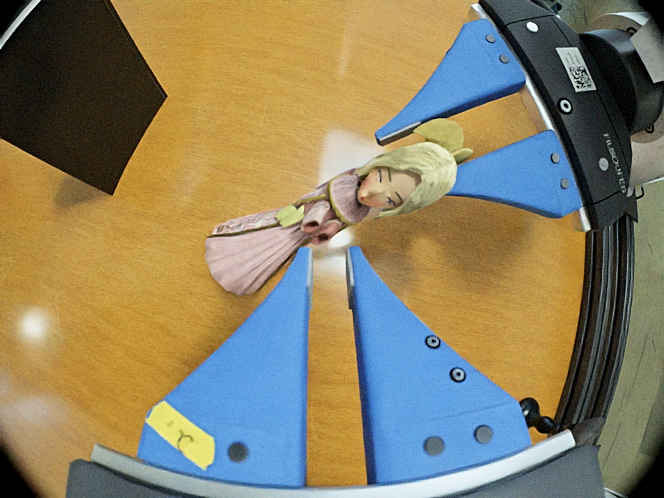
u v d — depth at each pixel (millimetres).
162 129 271
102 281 241
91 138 188
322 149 293
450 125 96
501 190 98
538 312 309
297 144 290
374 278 86
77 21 104
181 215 264
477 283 299
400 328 69
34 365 205
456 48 94
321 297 273
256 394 54
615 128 75
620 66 60
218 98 285
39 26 75
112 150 225
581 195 90
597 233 315
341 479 249
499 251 309
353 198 114
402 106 315
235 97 287
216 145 278
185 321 251
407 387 55
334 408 260
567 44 76
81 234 242
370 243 287
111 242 248
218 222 268
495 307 299
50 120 131
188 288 256
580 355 296
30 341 209
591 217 89
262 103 291
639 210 804
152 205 260
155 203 261
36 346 210
